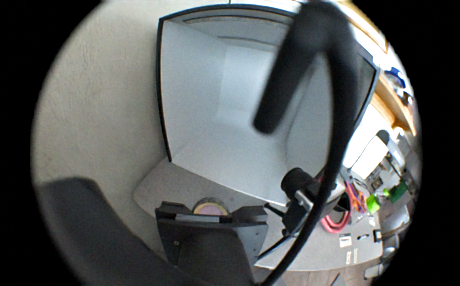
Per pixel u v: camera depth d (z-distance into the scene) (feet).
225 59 1.423
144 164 1.016
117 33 0.220
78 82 0.184
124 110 0.611
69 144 0.246
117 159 0.677
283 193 1.083
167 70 0.660
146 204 0.799
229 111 1.969
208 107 1.620
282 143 1.771
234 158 1.361
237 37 0.789
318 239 0.703
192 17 0.369
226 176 1.157
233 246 0.242
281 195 1.063
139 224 1.070
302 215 0.365
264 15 0.281
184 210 0.417
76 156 0.310
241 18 0.352
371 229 0.578
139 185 0.907
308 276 1.575
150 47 0.517
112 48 0.268
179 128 1.149
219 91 1.755
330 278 1.233
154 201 0.840
